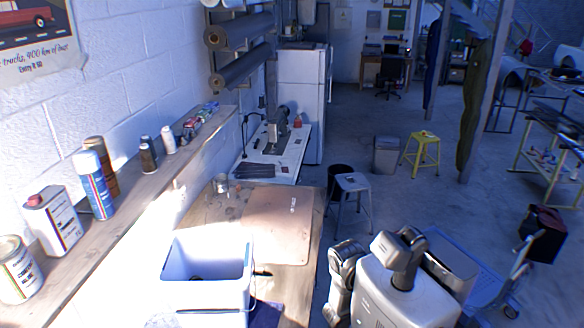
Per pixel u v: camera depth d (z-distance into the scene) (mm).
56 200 805
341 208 2847
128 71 1289
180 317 1138
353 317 1046
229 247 1269
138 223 1438
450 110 6064
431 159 4333
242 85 2124
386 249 771
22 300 694
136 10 1294
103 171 1021
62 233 828
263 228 1764
